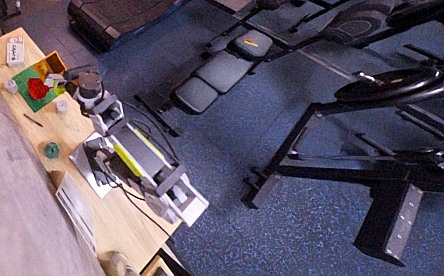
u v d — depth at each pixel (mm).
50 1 2348
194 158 1348
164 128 1414
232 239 1107
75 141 759
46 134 775
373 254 683
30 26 2106
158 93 1635
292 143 1340
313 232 1120
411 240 1097
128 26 1641
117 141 353
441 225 1133
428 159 799
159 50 1899
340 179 969
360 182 892
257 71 1685
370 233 716
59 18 2175
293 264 1047
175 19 2148
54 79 447
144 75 1737
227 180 1271
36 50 1023
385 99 1082
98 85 351
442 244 1086
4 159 268
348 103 1234
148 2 1923
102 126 359
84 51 1901
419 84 992
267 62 1723
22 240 166
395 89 1045
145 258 570
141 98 1521
